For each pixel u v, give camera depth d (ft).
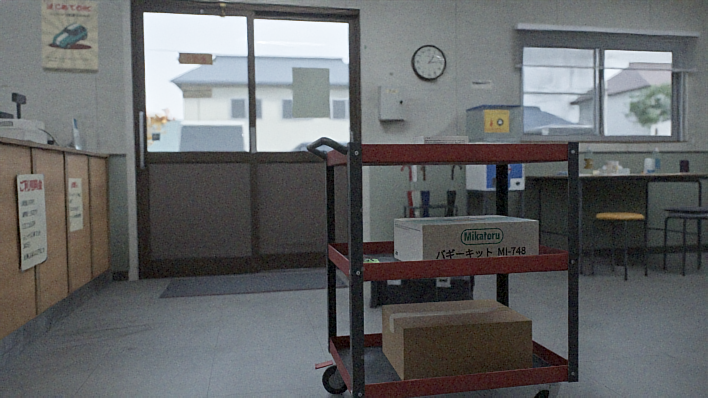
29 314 7.873
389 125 13.780
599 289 10.959
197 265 13.023
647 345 7.384
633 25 15.126
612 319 8.713
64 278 9.402
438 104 14.030
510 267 4.854
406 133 13.879
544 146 4.883
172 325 8.729
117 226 12.528
